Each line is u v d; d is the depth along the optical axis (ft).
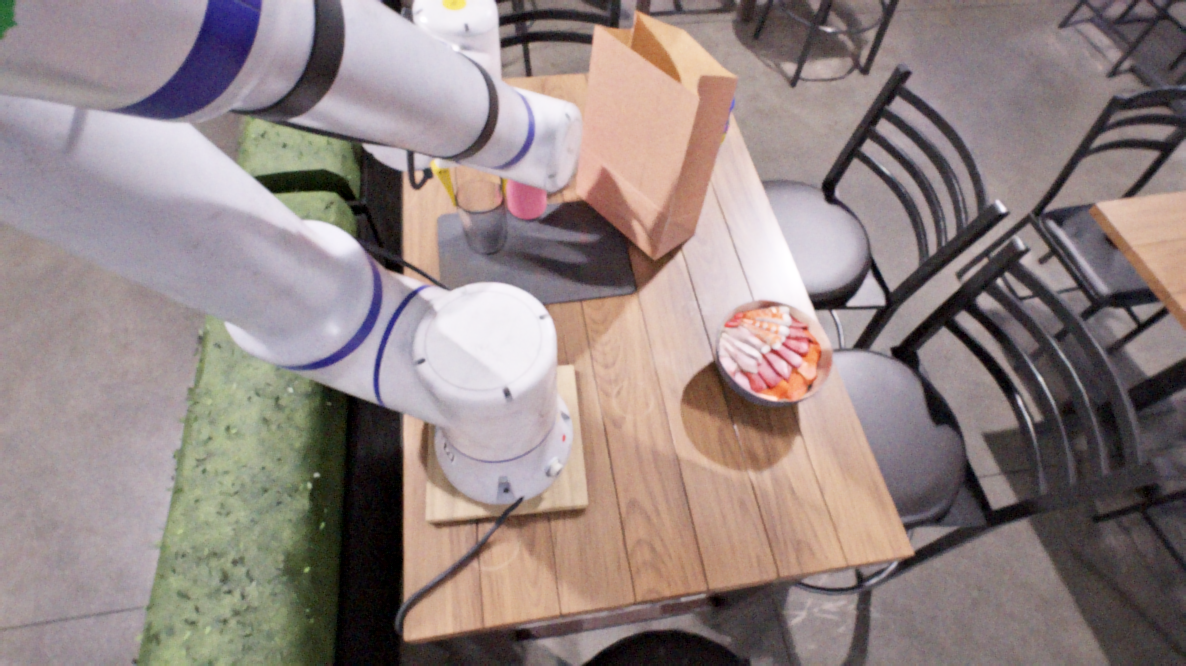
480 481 2.670
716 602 5.079
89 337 7.041
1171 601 6.022
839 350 4.471
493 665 5.489
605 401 3.145
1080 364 7.417
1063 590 6.034
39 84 0.666
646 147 3.151
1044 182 9.052
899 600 5.921
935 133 9.523
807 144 9.267
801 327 3.177
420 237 3.656
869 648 5.690
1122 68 10.624
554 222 3.744
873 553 2.803
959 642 5.749
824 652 5.657
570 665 5.515
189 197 1.331
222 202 1.428
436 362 2.119
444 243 3.623
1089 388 7.034
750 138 9.283
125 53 0.689
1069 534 6.327
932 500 3.898
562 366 3.186
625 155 3.311
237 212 1.482
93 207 1.169
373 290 2.106
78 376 6.782
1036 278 3.777
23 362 6.843
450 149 1.658
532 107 2.108
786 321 3.160
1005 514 3.869
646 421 3.097
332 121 1.176
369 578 4.756
